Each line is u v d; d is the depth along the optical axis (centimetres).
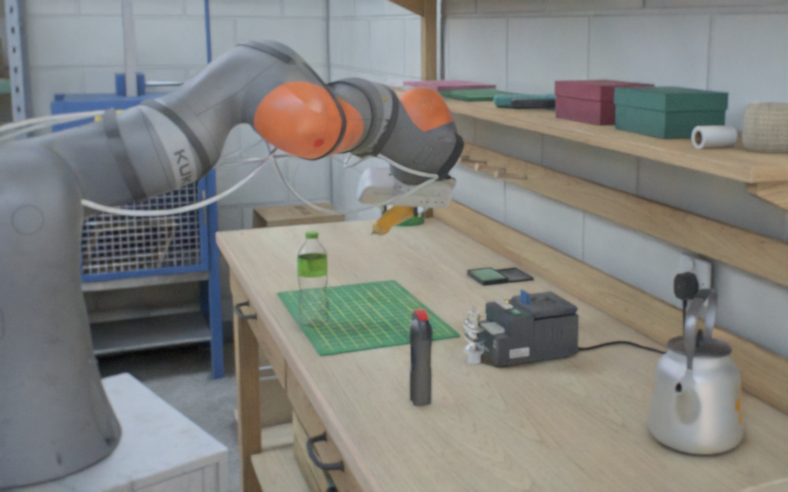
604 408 152.4
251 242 267.3
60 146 128.3
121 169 127.4
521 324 169.7
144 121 128.7
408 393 158.1
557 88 179.0
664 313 181.0
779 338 156.5
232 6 418.5
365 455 135.2
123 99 363.6
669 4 180.7
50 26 390.2
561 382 163.4
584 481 127.9
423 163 168.6
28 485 119.7
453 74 290.3
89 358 128.8
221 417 355.5
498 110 196.2
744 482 127.9
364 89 153.4
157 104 131.0
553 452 136.5
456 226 283.9
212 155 133.7
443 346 181.4
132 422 138.8
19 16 379.6
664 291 187.9
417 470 130.7
